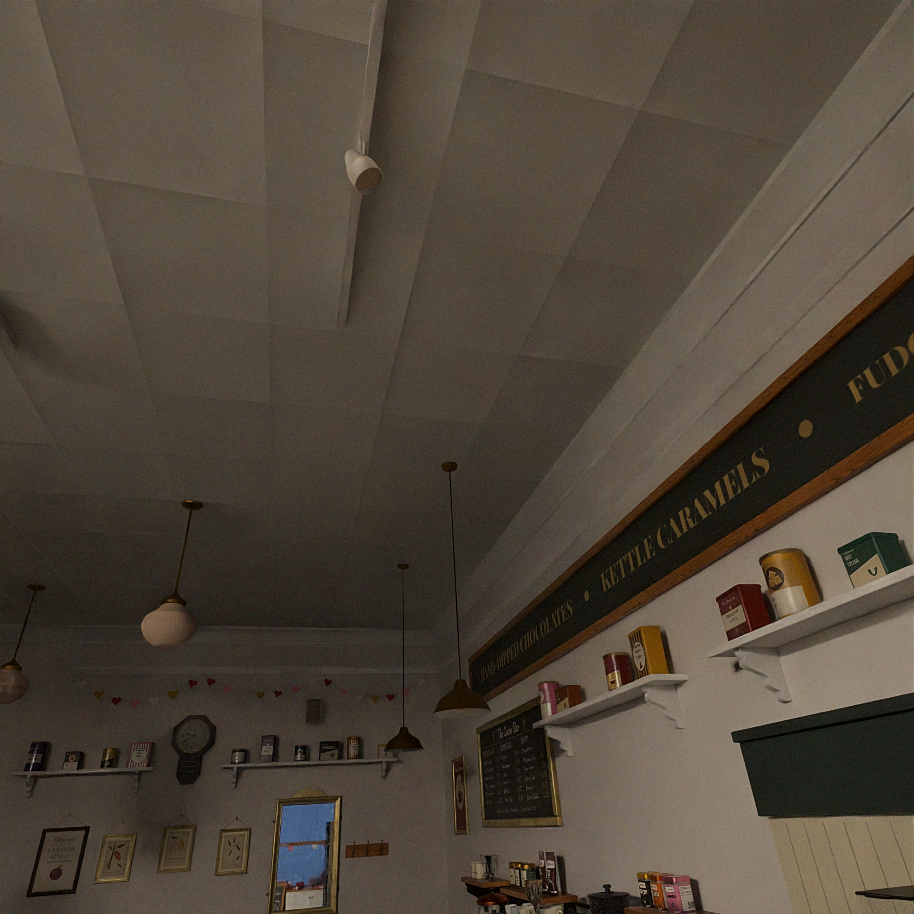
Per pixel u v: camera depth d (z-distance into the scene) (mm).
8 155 1904
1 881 5035
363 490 3930
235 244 2240
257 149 1931
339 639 6646
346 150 1947
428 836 5938
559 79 1796
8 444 3279
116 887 5190
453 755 5954
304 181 2037
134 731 5789
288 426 3264
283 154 1953
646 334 2783
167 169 1974
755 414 2227
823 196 2017
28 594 5241
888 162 1804
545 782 3769
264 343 2700
